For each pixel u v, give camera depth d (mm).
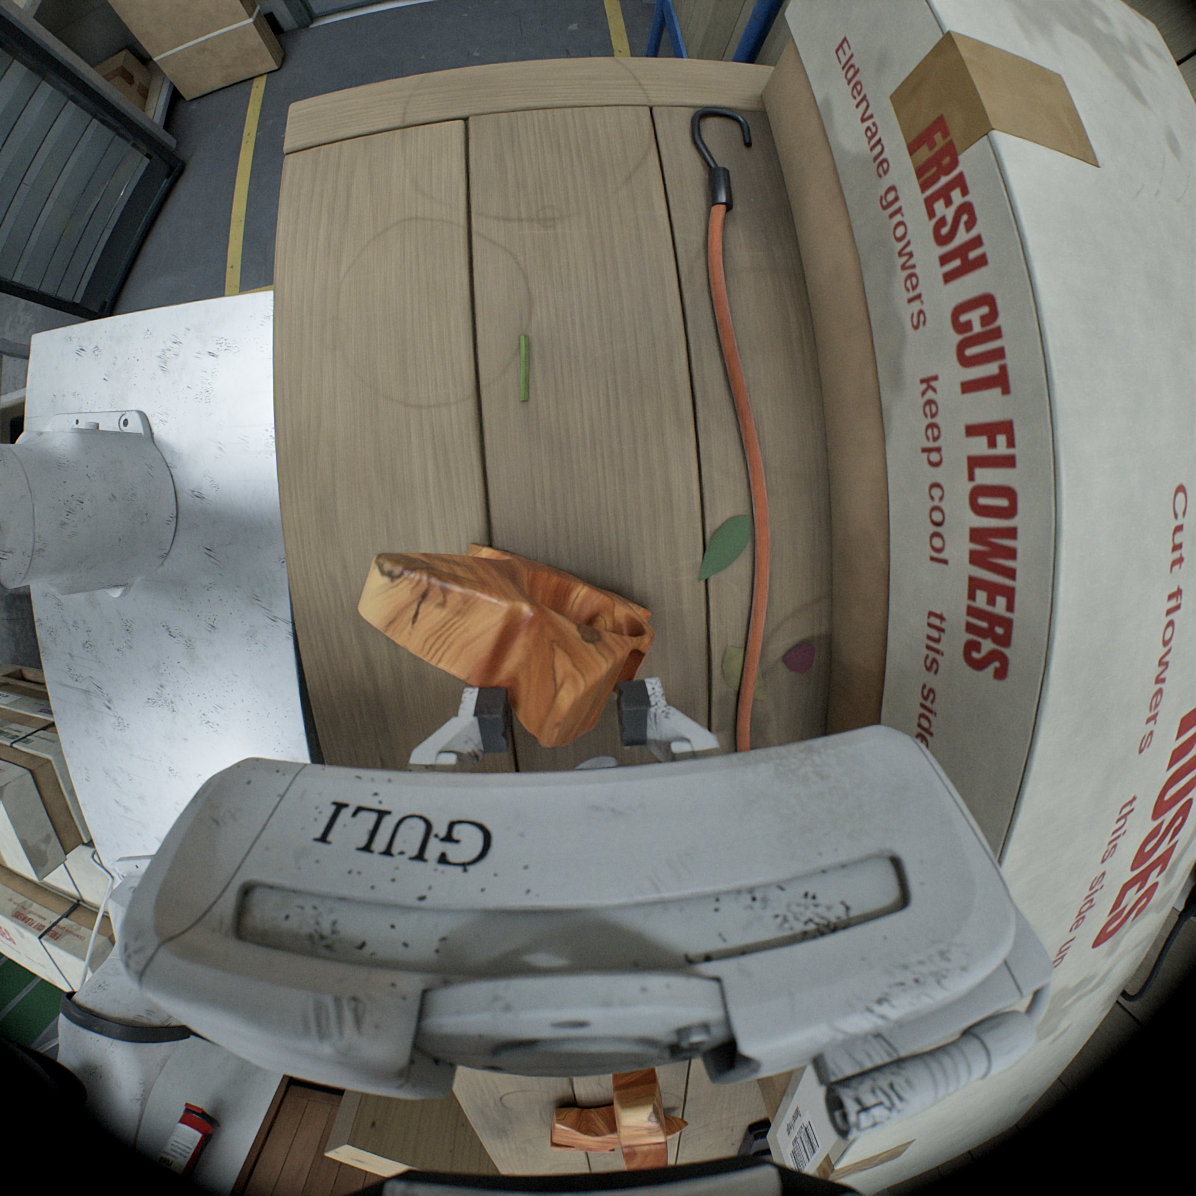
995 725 133
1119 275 108
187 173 1145
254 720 372
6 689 987
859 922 64
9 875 685
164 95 1038
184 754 372
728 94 272
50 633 368
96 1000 183
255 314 364
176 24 839
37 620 368
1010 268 118
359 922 72
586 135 273
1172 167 107
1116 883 115
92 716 371
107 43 877
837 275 238
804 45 196
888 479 208
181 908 61
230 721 372
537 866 85
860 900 68
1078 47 106
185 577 369
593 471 278
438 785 107
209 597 369
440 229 274
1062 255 108
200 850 77
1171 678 112
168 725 372
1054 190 107
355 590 278
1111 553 110
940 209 144
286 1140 763
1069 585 110
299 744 373
